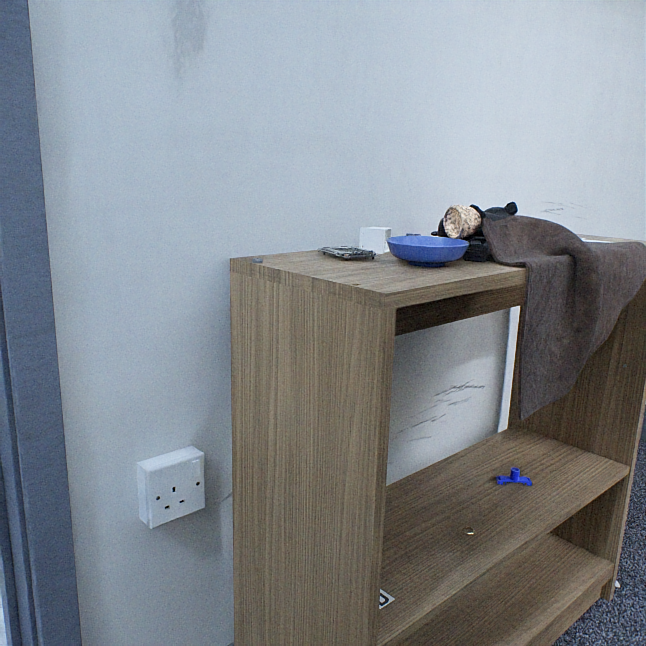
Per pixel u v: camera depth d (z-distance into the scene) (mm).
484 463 1240
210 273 851
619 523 1281
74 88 684
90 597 826
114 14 697
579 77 1407
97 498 804
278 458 816
